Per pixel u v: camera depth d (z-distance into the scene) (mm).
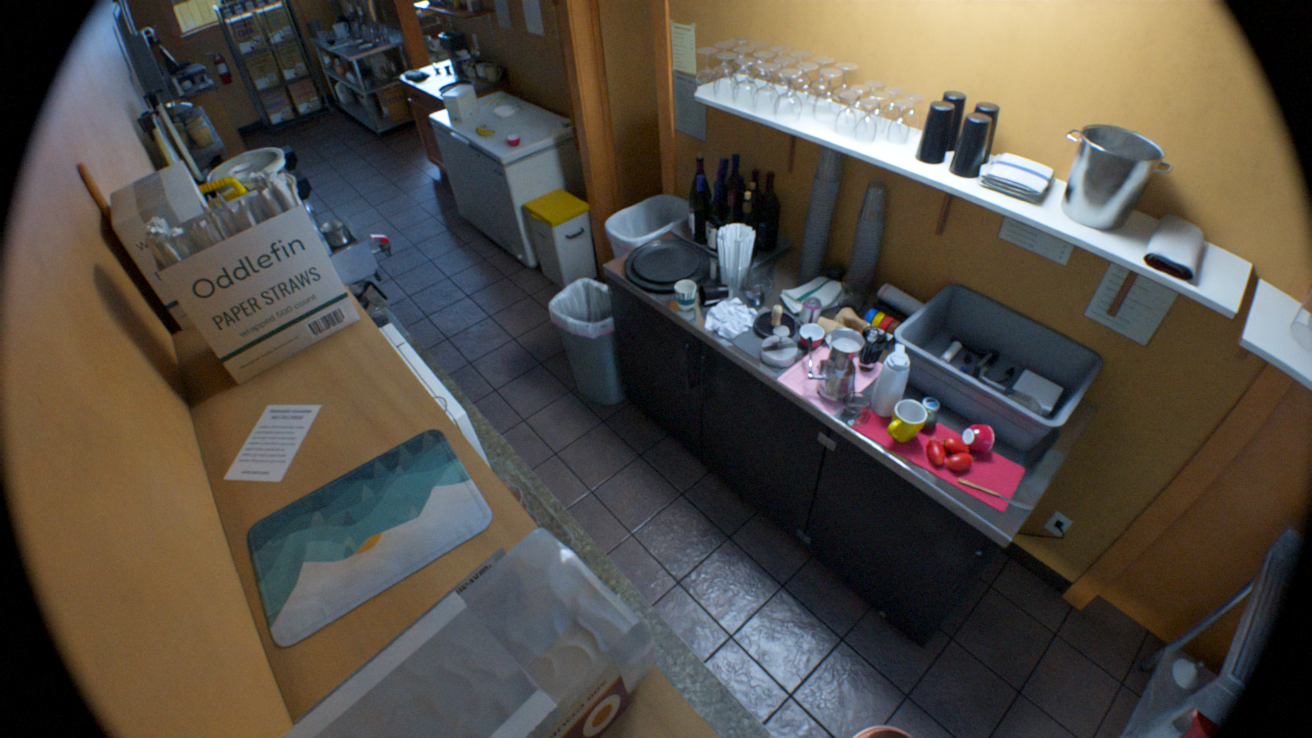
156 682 313
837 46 1826
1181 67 1143
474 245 4351
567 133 3668
